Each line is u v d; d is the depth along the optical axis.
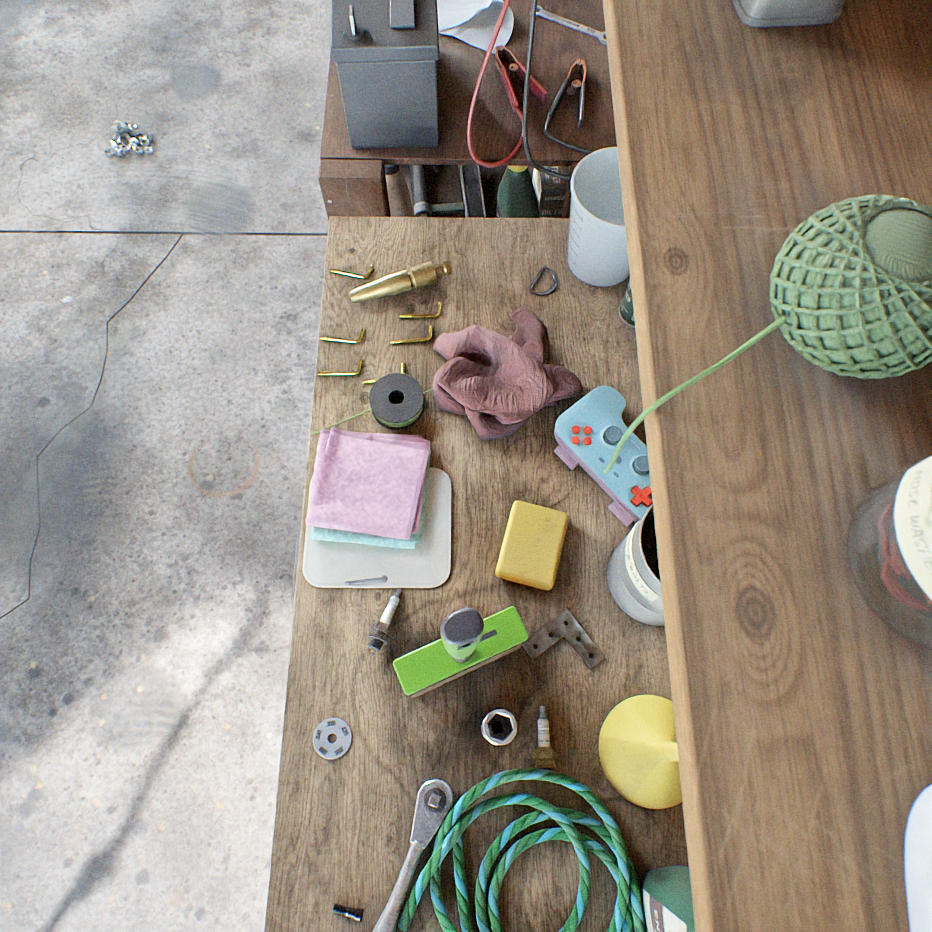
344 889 0.626
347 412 0.798
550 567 0.712
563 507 0.759
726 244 0.347
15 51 2.135
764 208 0.355
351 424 0.792
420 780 0.659
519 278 0.867
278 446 1.670
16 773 1.406
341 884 0.628
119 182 1.955
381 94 0.884
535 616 0.716
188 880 1.341
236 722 1.445
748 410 0.314
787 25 0.403
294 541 1.586
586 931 0.617
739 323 0.330
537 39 1.047
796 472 0.303
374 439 0.768
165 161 1.984
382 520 0.730
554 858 0.637
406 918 0.608
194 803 1.389
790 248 0.299
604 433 0.753
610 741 0.658
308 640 0.705
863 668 0.273
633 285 0.353
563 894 0.627
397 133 0.942
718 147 0.370
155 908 1.324
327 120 0.984
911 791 0.258
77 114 2.045
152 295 1.821
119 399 1.711
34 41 2.151
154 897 1.330
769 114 0.379
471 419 0.762
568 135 0.979
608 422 0.755
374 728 0.676
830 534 0.293
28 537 1.583
